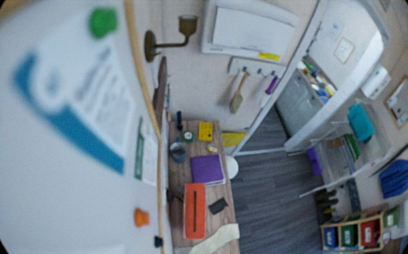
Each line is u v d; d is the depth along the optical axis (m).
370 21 0.535
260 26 0.381
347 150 0.953
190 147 0.757
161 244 0.201
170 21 0.427
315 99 1.411
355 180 1.074
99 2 0.064
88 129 0.082
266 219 1.363
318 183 1.648
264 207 1.450
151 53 0.280
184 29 0.254
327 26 1.317
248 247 1.160
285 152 1.914
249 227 1.305
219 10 0.336
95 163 0.088
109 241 0.076
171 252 0.413
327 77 1.601
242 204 1.464
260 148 1.912
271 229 1.287
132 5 0.117
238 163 1.757
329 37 1.361
